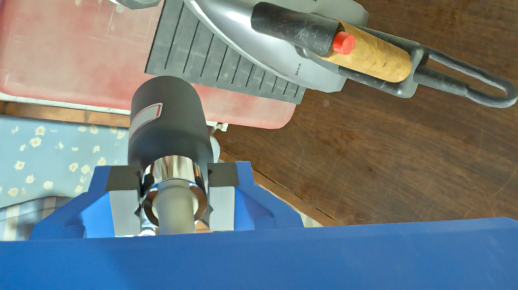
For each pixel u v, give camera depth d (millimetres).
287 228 122
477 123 688
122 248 111
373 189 791
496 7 678
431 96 736
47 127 492
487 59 684
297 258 111
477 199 681
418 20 758
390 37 452
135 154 172
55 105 507
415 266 111
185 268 107
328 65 474
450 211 706
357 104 822
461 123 704
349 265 110
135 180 151
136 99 207
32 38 331
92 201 140
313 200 869
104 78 381
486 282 107
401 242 118
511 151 655
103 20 362
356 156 816
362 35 364
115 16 367
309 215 873
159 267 107
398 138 768
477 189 682
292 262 110
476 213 681
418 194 740
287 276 106
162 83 208
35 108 1370
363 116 812
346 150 830
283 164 921
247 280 105
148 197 154
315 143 874
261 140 962
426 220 729
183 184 154
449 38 723
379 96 795
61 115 1433
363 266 110
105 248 111
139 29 385
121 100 400
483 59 688
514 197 648
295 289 103
